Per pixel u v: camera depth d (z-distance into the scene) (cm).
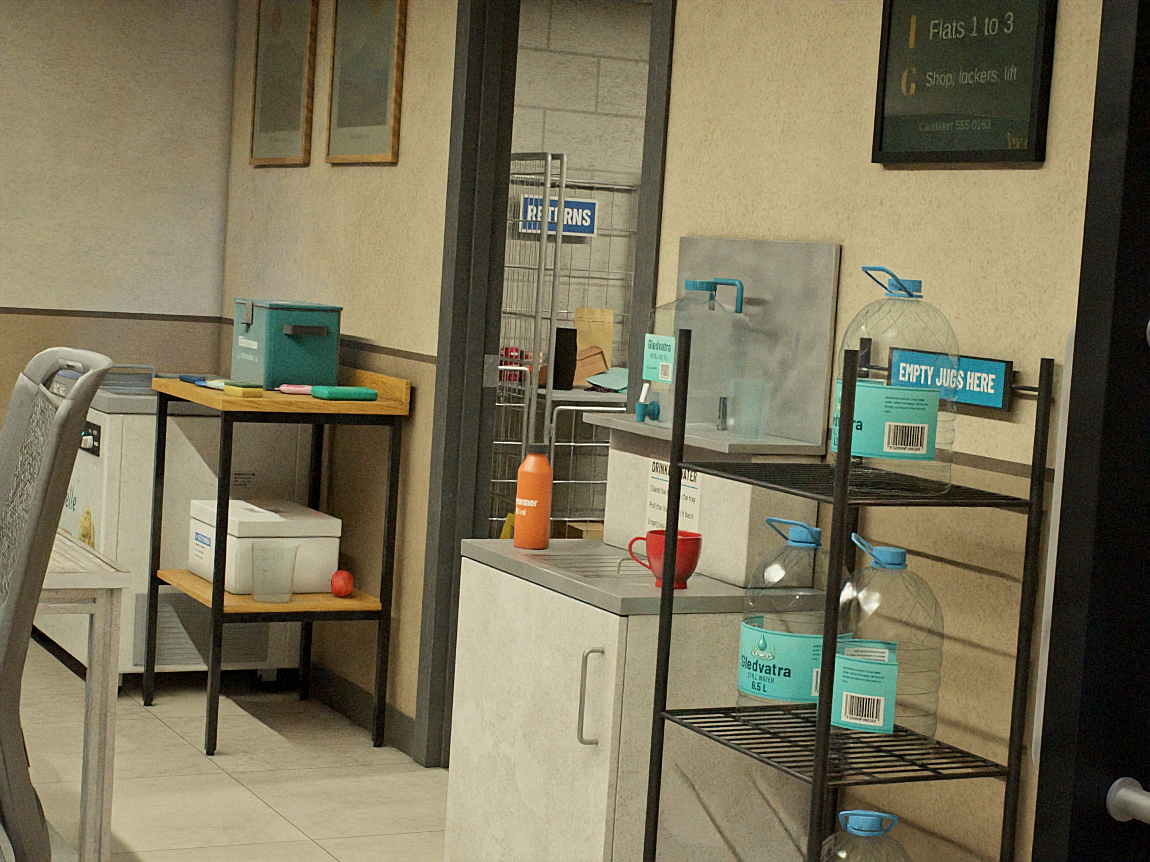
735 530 385.7
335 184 611.4
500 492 710.5
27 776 260.2
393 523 557.1
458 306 534.4
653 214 443.4
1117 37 179.0
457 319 534.6
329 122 610.7
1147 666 184.7
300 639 618.3
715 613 373.7
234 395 541.0
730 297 414.7
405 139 565.9
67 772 515.9
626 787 369.2
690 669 372.6
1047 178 334.2
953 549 353.4
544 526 415.9
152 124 686.2
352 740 567.5
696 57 431.4
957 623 352.0
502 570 409.1
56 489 257.8
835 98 386.9
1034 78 333.9
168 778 516.4
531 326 753.3
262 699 610.2
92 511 597.1
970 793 348.1
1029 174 338.1
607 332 746.9
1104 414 179.7
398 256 568.5
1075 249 328.0
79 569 346.7
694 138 431.5
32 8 665.7
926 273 361.6
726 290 416.1
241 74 688.9
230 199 696.3
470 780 417.8
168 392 572.8
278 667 616.5
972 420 349.6
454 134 534.6
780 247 399.2
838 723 332.5
